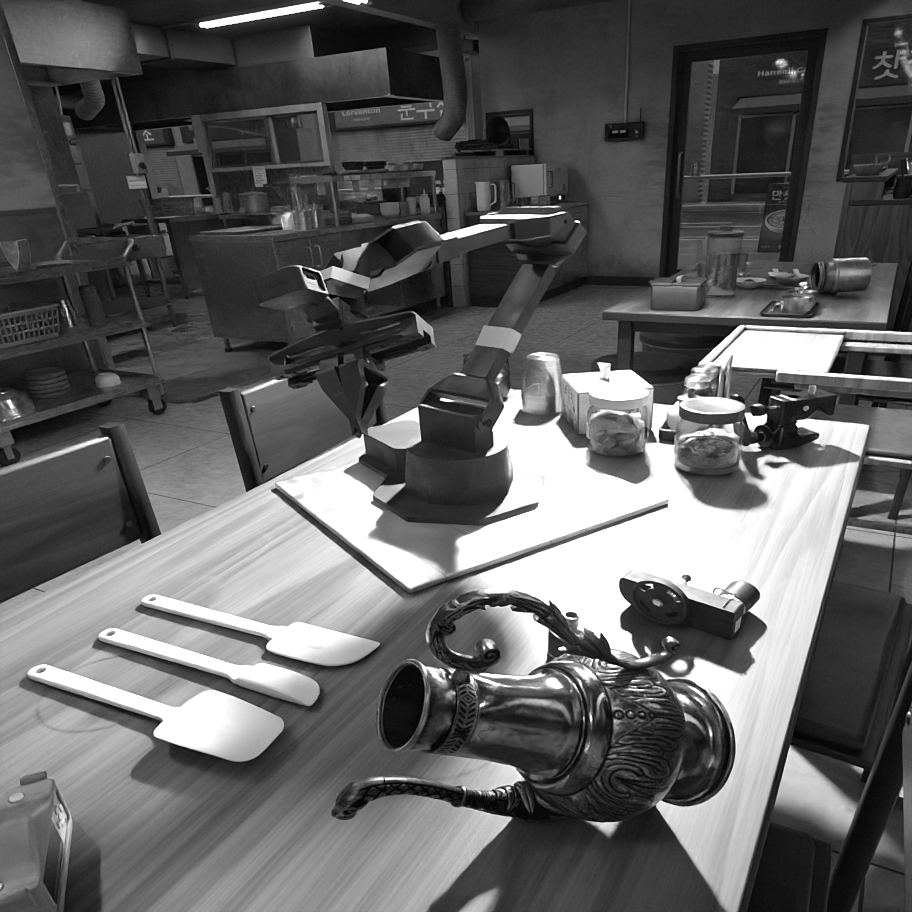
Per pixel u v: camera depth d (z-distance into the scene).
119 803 0.516
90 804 0.517
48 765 0.554
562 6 5.557
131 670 0.658
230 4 5.439
